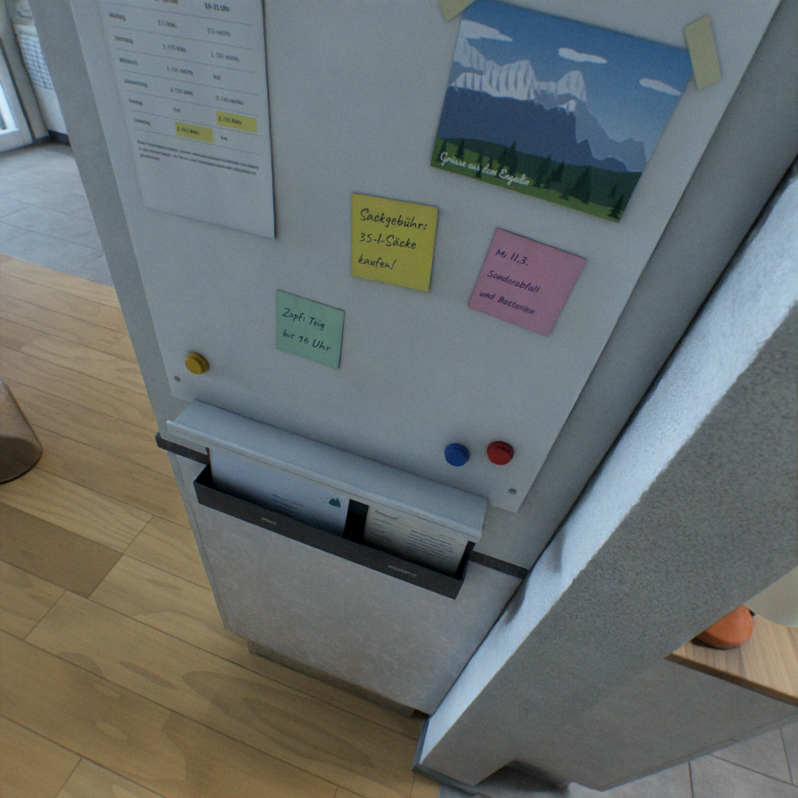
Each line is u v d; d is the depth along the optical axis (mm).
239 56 354
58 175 3660
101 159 467
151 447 1865
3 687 1230
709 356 344
